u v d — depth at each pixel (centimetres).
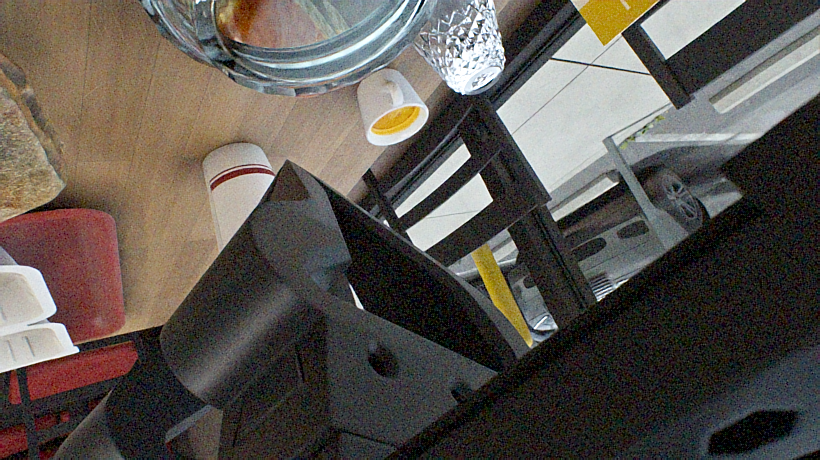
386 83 45.2
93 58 34.1
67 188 45.4
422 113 48.8
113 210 51.4
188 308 5.6
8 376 202.5
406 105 45.4
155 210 54.6
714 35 65.8
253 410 5.2
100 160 43.7
